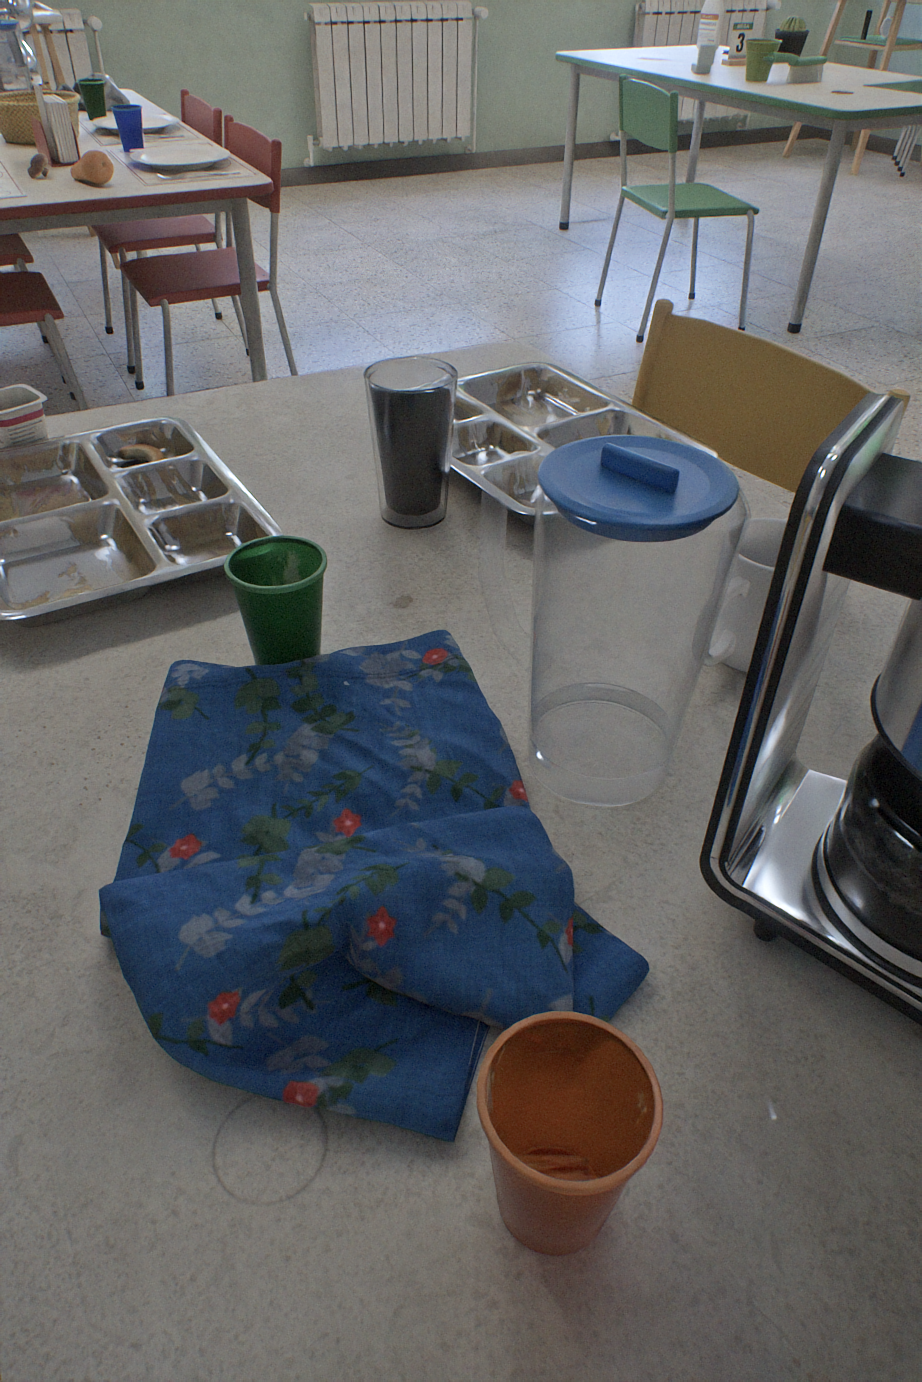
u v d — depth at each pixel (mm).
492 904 533
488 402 1159
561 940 527
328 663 719
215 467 954
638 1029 508
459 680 717
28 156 2308
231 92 4399
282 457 1040
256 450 1053
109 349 2946
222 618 801
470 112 4924
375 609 814
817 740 689
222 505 901
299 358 2901
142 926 503
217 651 765
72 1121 467
